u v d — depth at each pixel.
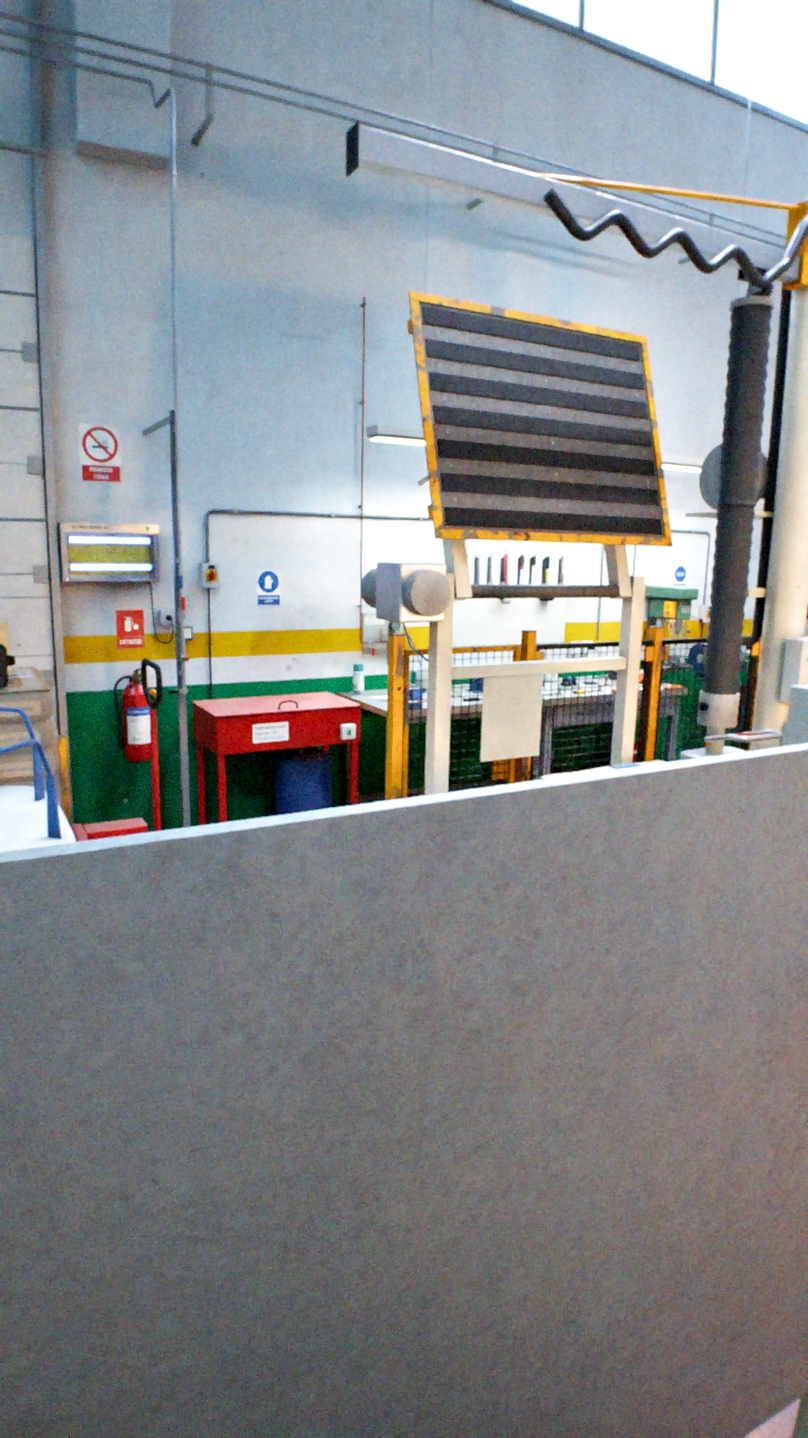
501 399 3.307
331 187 4.672
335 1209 0.536
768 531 4.026
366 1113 0.533
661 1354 0.752
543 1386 0.677
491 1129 0.589
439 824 0.517
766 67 5.972
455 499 3.167
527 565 5.772
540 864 0.563
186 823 4.290
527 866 0.558
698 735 6.929
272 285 4.626
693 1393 0.794
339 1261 0.546
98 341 4.265
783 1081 0.755
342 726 4.738
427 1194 0.572
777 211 6.292
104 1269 0.466
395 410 5.118
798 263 3.599
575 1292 0.671
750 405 3.566
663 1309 0.737
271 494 4.853
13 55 3.831
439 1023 0.548
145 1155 0.465
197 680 4.854
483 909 0.547
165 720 4.809
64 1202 0.447
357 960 0.508
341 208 4.722
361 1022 0.518
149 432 4.357
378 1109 0.537
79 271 4.158
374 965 0.514
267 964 0.479
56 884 0.414
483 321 3.289
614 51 5.343
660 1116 0.678
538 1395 0.677
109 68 3.899
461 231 5.097
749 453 3.609
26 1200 0.436
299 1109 0.508
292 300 4.694
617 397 3.599
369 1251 0.557
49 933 0.417
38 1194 0.439
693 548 6.510
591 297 5.635
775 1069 0.745
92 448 4.349
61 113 3.977
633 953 0.624
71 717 4.559
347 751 5.309
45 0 3.843
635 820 0.598
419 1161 0.563
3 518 4.157
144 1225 0.473
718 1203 0.744
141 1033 0.450
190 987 0.459
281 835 0.468
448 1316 0.606
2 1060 0.417
